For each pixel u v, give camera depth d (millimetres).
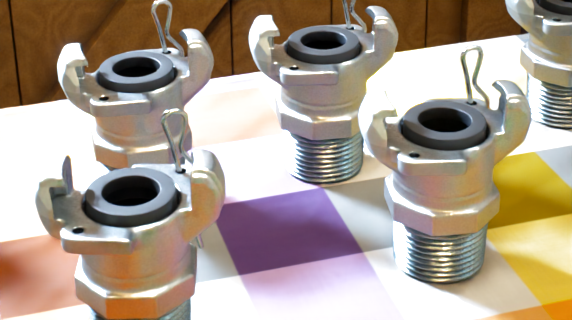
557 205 454
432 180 391
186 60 456
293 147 470
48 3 1191
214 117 526
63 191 365
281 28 1282
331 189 468
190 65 442
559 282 408
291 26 1285
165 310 360
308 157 469
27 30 1196
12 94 1218
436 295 403
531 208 452
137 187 377
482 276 413
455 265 406
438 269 406
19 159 496
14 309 401
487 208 399
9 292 410
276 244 434
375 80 557
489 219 403
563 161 484
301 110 459
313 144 465
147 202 379
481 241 408
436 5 1330
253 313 396
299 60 455
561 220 444
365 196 463
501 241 432
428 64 572
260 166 486
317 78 445
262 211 454
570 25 481
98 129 445
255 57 454
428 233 397
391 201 406
